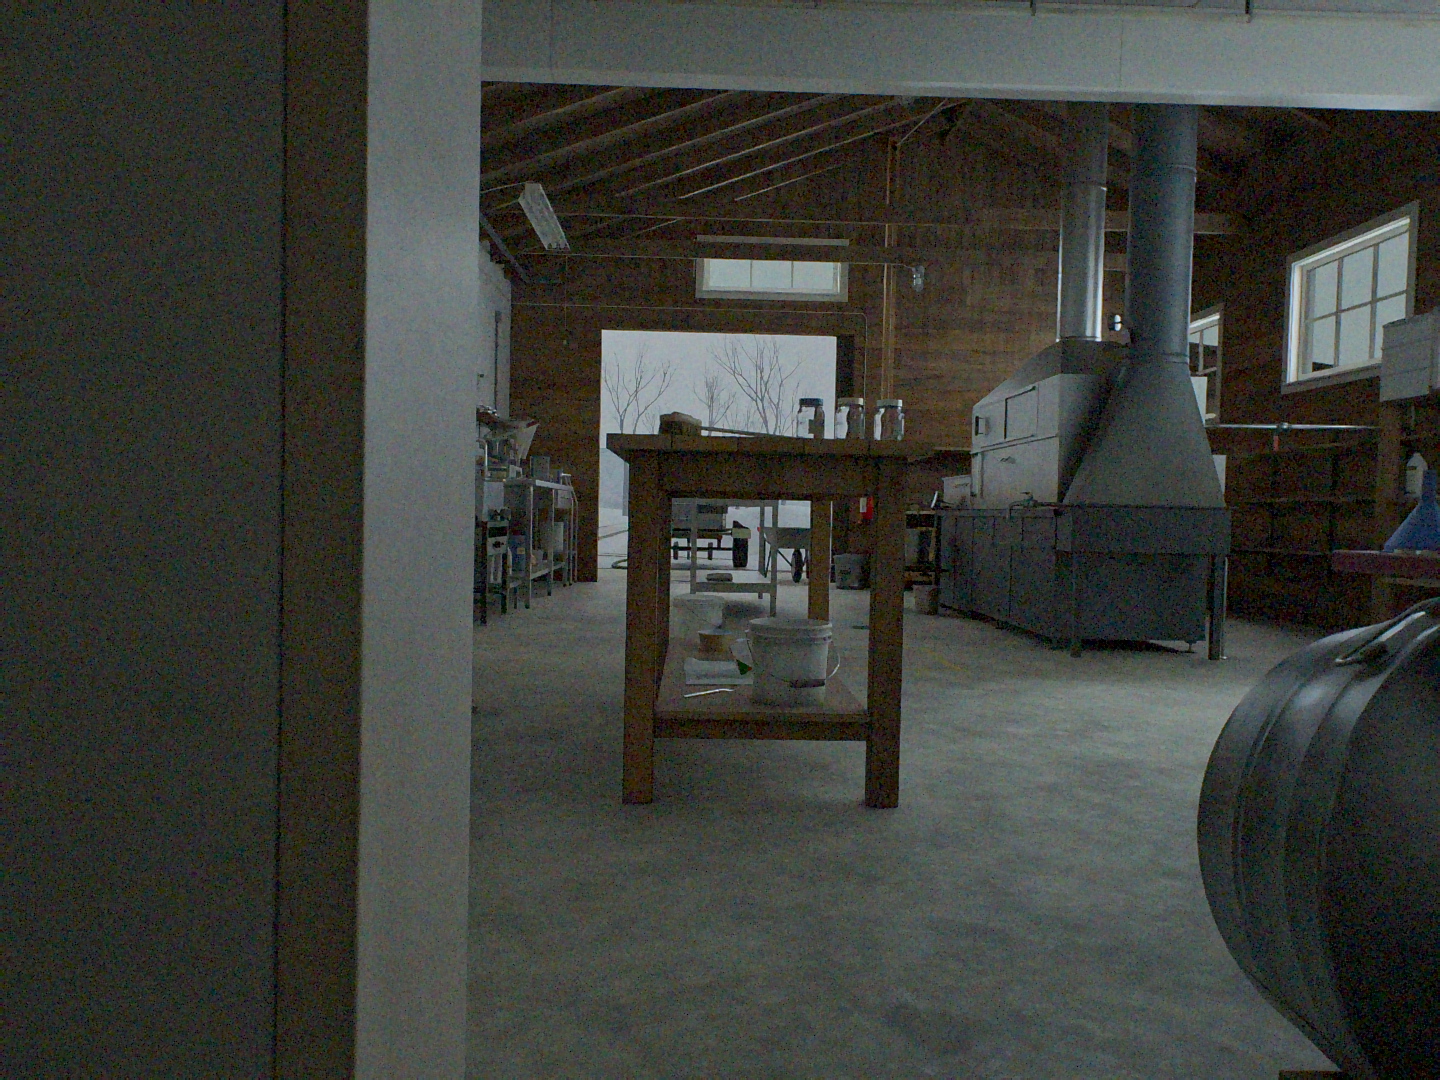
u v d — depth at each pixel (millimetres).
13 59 235
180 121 236
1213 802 1296
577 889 1850
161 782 240
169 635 239
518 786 2524
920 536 7571
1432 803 1345
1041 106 8617
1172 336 4969
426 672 299
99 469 238
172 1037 242
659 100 6782
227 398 238
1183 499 5119
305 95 236
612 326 9653
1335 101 4534
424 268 287
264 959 242
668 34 4368
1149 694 4087
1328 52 4448
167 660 240
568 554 9166
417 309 281
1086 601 5343
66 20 235
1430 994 1318
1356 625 6560
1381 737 1352
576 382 9660
